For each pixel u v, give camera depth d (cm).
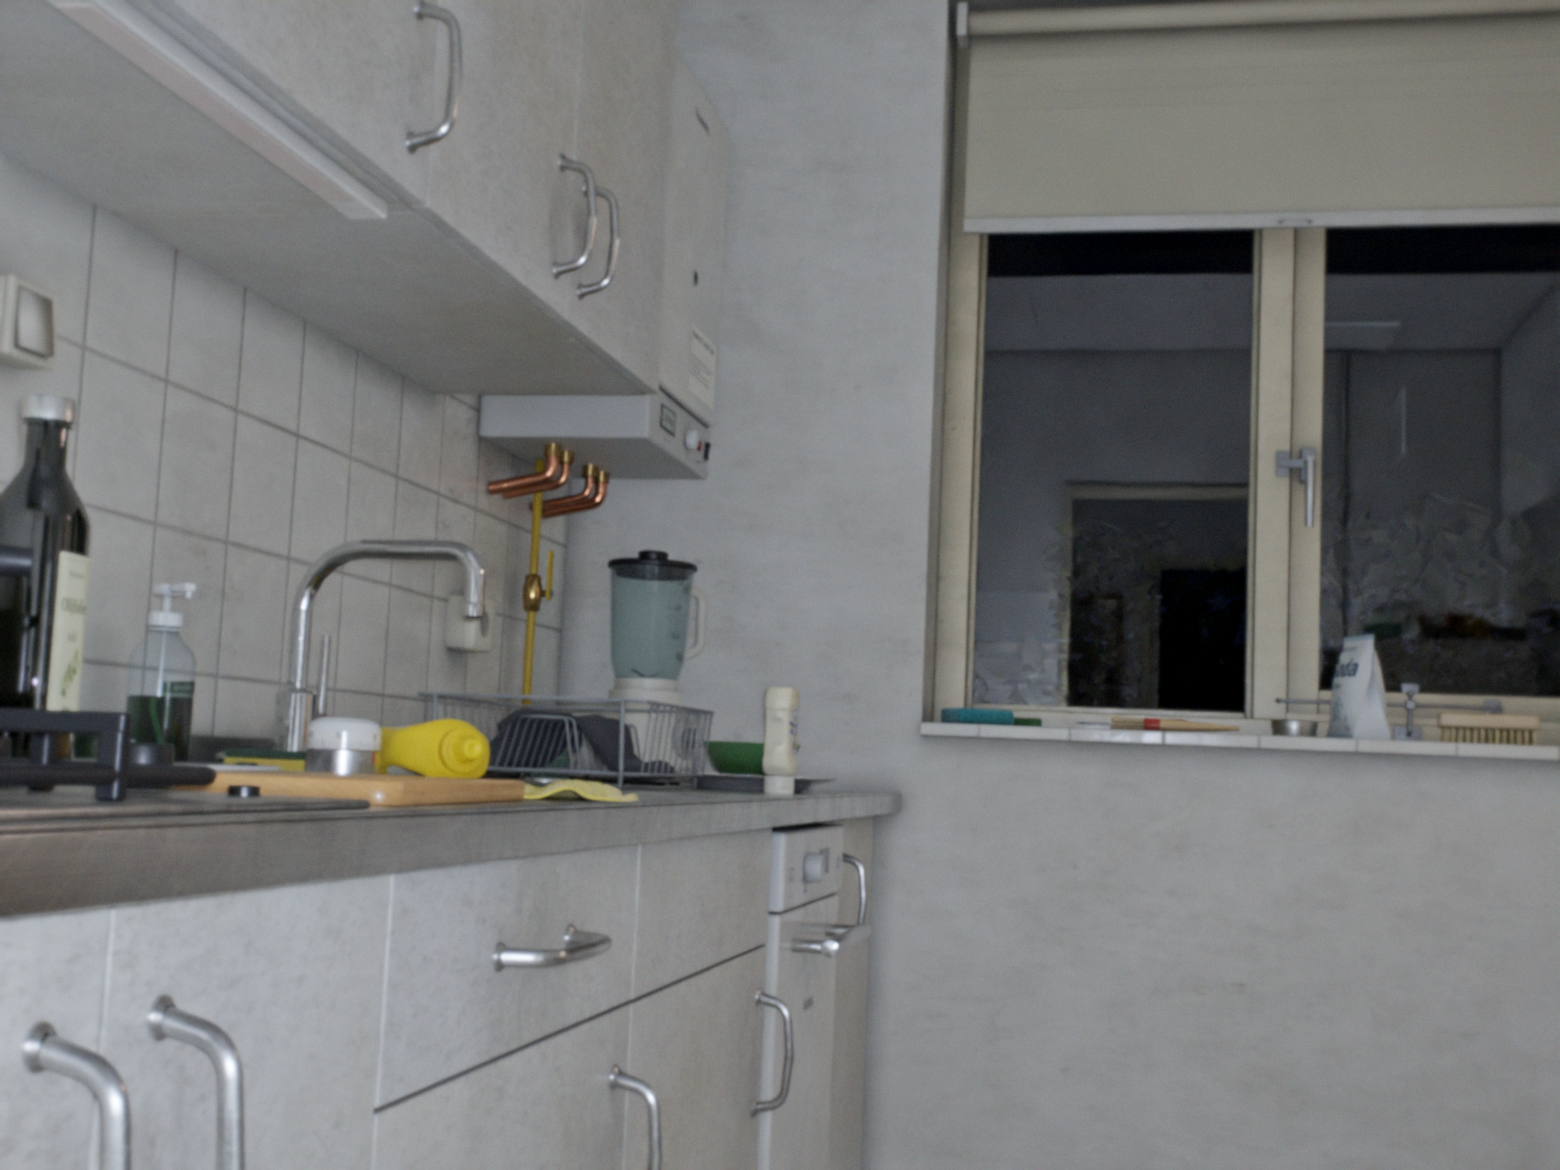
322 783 115.3
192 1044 86.2
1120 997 296.1
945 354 330.5
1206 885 295.5
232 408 203.9
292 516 218.6
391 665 248.3
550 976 138.3
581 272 219.8
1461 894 288.1
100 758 86.4
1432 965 287.8
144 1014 82.0
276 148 152.0
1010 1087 297.9
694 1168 185.3
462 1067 120.7
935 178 316.7
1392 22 312.1
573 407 275.3
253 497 209.0
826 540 313.4
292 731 199.5
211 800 93.4
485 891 124.1
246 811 93.0
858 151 319.8
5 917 65.0
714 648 315.1
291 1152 96.6
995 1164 297.0
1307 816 293.7
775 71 324.3
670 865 172.9
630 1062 160.9
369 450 239.7
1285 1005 291.2
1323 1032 289.8
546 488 288.0
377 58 161.2
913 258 315.9
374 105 160.8
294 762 166.3
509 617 293.8
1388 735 293.8
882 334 315.5
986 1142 297.7
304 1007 97.6
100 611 179.2
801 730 310.7
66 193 172.3
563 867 140.8
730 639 314.8
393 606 248.5
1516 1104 283.4
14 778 78.4
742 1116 207.5
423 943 113.6
